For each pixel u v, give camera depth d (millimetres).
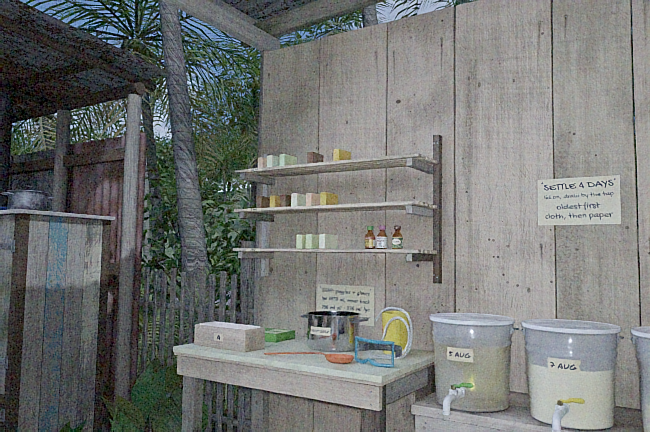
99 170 3577
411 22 2231
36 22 2852
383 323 2005
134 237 3299
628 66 1796
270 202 2345
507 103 1999
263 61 2686
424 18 2201
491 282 1983
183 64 6719
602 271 1793
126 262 3258
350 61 2374
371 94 2306
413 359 1894
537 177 1924
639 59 1780
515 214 1955
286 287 2469
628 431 1477
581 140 1856
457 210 2071
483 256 2005
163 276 3294
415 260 1944
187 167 6459
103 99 3508
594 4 1865
